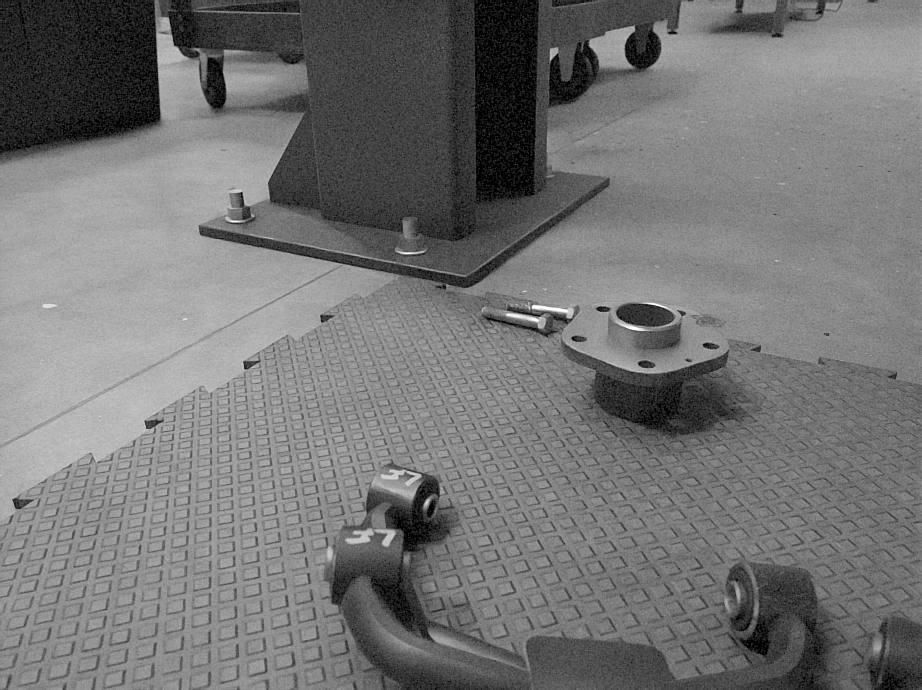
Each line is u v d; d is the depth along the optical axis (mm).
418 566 477
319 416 636
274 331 806
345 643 425
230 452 592
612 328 609
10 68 1558
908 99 1970
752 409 634
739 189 1255
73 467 578
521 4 1126
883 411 627
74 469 575
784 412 629
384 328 785
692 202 1194
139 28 1786
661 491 539
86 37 1678
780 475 553
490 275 936
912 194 1212
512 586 461
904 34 3448
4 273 972
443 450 589
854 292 871
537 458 577
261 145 1617
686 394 657
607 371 581
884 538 492
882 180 1288
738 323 803
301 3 967
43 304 881
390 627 349
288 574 473
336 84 991
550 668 337
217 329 813
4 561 488
